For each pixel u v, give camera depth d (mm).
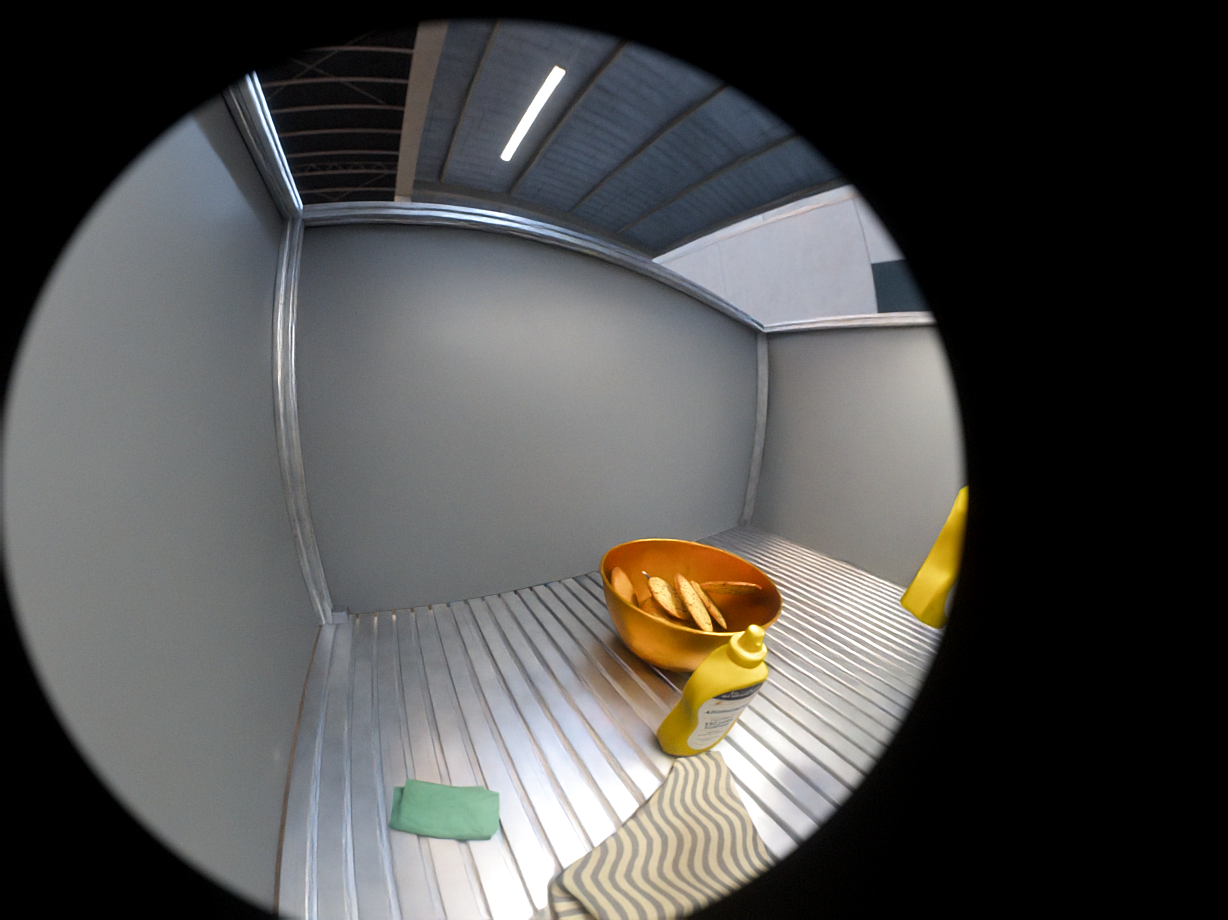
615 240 4137
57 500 57
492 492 540
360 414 442
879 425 372
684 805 150
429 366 454
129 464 111
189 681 128
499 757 251
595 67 963
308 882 88
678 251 1556
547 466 560
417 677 377
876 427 382
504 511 557
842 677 205
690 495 722
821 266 690
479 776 235
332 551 480
